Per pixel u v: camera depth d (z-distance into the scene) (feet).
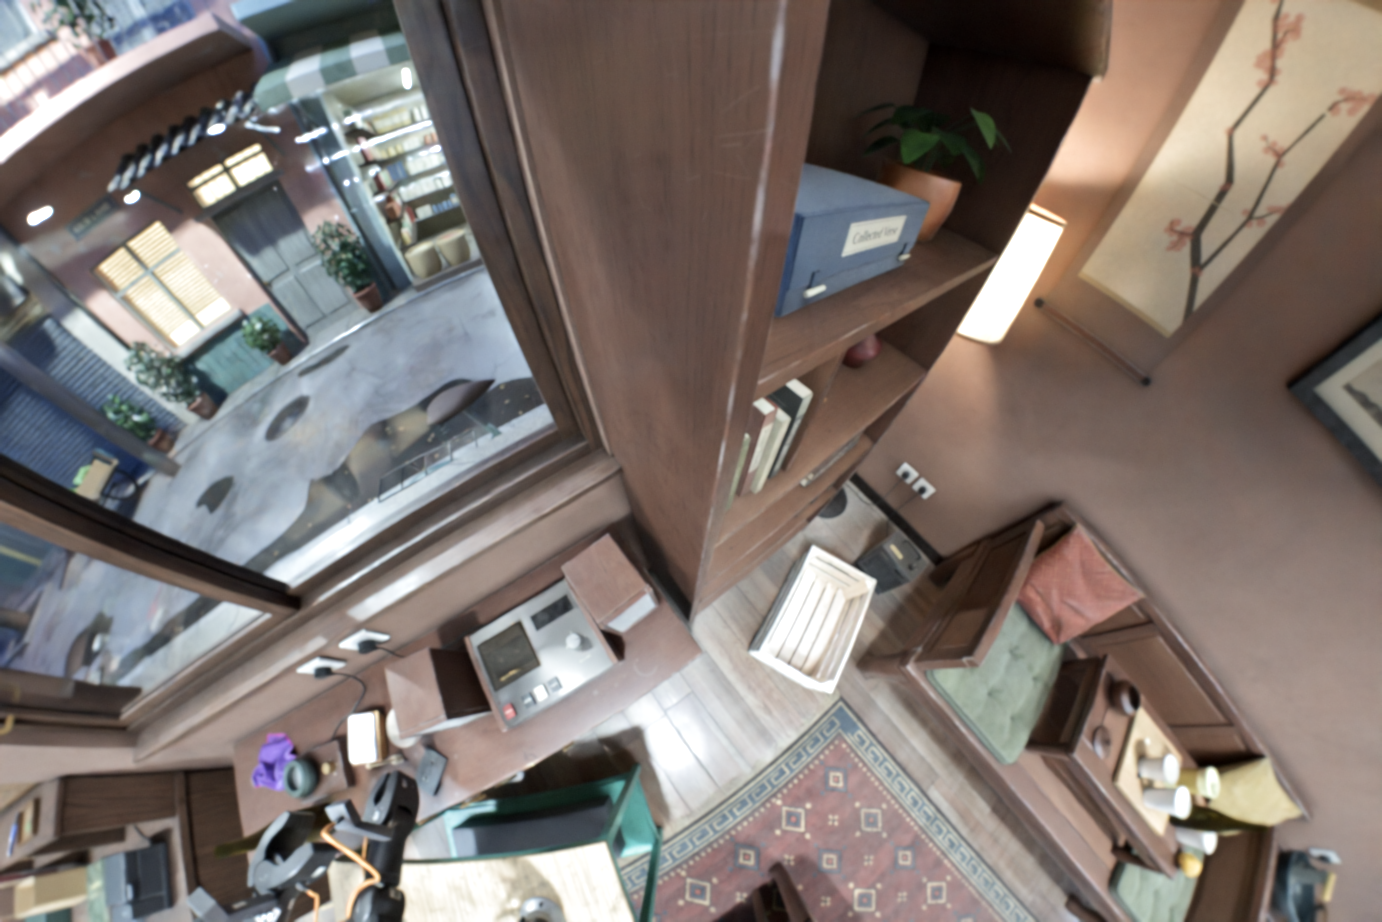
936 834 2.457
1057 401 2.340
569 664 1.964
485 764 1.697
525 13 0.384
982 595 2.802
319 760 1.400
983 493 3.569
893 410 2.774
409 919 0.996
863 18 0.770
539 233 1.056
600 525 2.832
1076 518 2.388
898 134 1.418
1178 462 1.411
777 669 3.972
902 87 1.147
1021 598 2.800
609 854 1.528
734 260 0.415
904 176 1.106
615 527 2.829
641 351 0.868
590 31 0.320
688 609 3.440
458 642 2.211
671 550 2.195
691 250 0.476
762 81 0.224
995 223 1.338
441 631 2.250
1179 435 1.361
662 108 0.337
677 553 2.050
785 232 0.382
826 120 1.147
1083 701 1.850
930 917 1.774
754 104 0.248
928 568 4.794
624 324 0.870
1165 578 1.644
